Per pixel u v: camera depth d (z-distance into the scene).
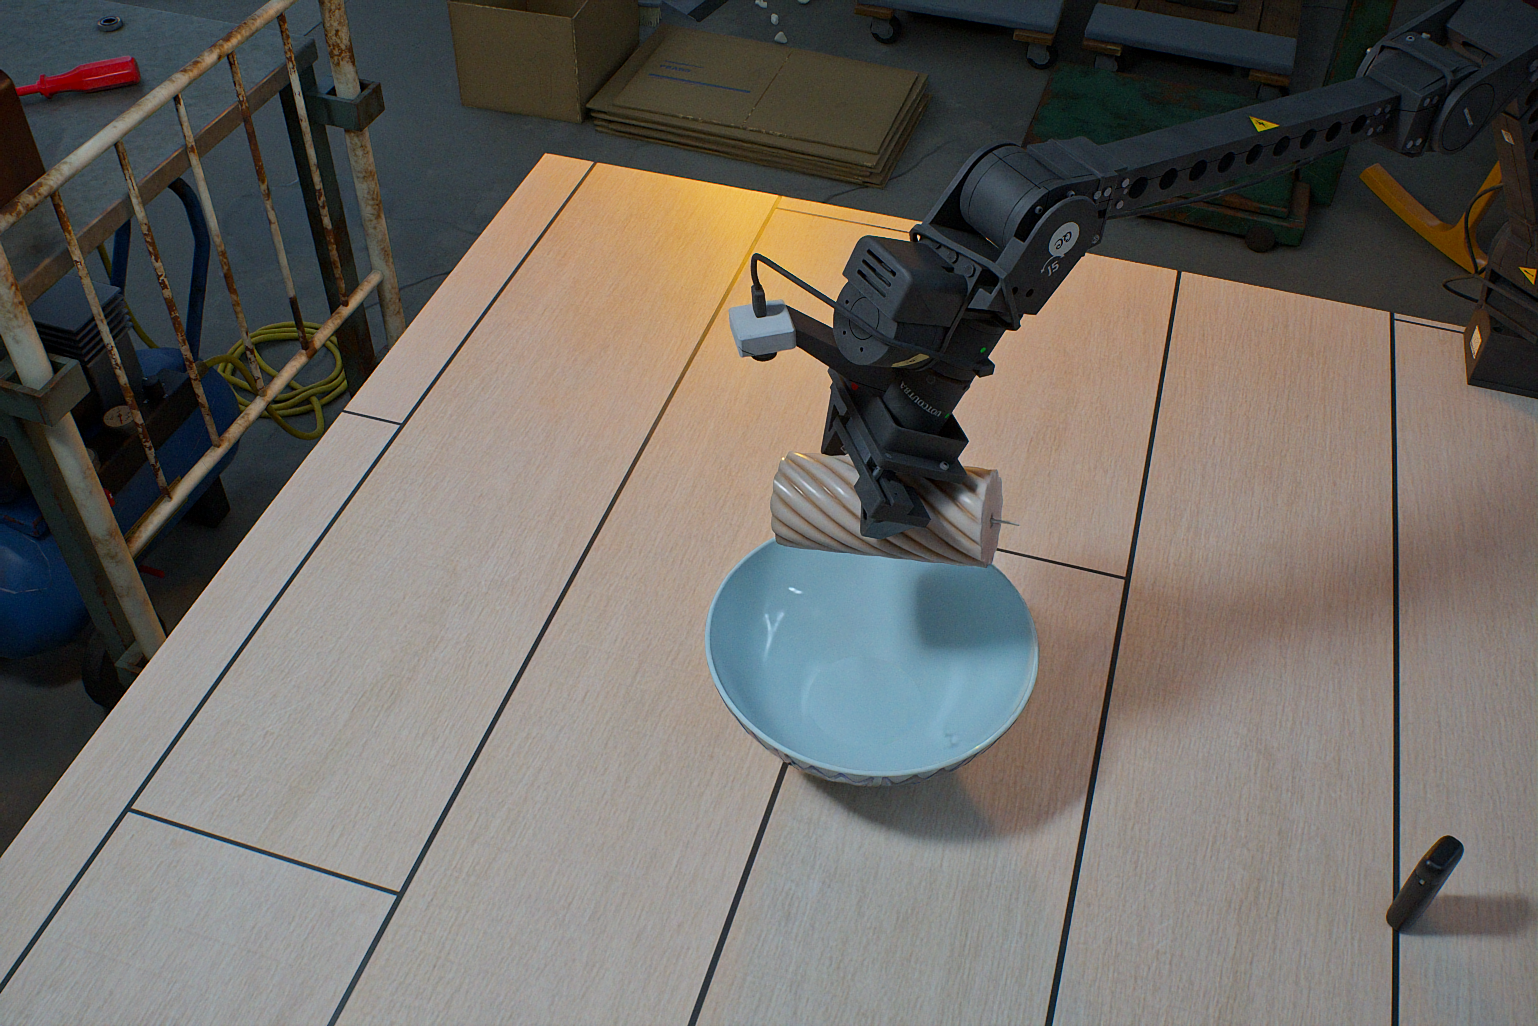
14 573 1.853
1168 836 1.069
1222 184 2.880
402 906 1.016
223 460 2.173
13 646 1.904
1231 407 1.418
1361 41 2.705
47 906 1.008
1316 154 1.006
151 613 1.671
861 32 3.520
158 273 1.555
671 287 1.540
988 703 1.099
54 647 1.946
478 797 1.083
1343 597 1.242
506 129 3.165
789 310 0.908
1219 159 0.947
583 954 0.993
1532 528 1.306
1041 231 0.851
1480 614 1.231
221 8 3.567
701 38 3.345
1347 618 1.225
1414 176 3.110
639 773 1.101
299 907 1.014
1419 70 1.020
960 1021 0.964
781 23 3.545
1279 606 1.233
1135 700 1.159
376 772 1.096
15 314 1.351
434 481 1.323
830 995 0.976
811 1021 0.962
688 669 1.174
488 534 1.277
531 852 1.050
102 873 1.028
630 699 1.151
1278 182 2.891
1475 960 0.999
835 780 1.015
